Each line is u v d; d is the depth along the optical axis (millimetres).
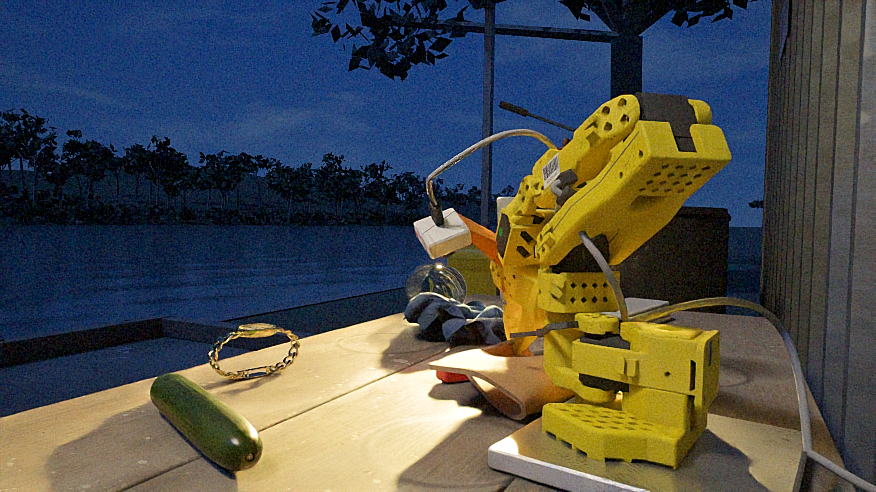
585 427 345
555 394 452
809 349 1042
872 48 677
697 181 322
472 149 435
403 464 362
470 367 441
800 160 1359
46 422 422
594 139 339
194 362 4039
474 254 2956
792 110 1684
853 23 836
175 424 390
